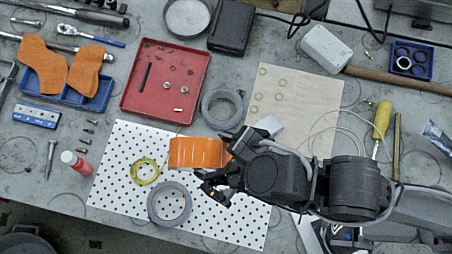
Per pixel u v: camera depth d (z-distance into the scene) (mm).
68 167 1116
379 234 833
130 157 1122
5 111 1164
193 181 1101
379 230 835
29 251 1915
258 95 1173
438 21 1240
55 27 1242
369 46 1217
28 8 1261
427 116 1152
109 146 1131
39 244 1923
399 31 1231
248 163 551
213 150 719
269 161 528
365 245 874
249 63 1204
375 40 1223
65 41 1228
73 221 1956
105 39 1215
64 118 1157
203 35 1232
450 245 658
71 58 1212
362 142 1128
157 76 1190
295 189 502
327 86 1180
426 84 1154
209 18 1235
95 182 1102
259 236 1059
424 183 1098
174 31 1227
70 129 1148
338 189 513
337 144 1130
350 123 1148
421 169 1109
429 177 1102
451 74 1189
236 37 1179
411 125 1145
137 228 1068
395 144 1117
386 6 1221
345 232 904
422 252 1047
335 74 1192
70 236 1936
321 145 1129
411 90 1175
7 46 1224
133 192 1094
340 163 522
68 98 1170
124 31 1237
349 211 500
